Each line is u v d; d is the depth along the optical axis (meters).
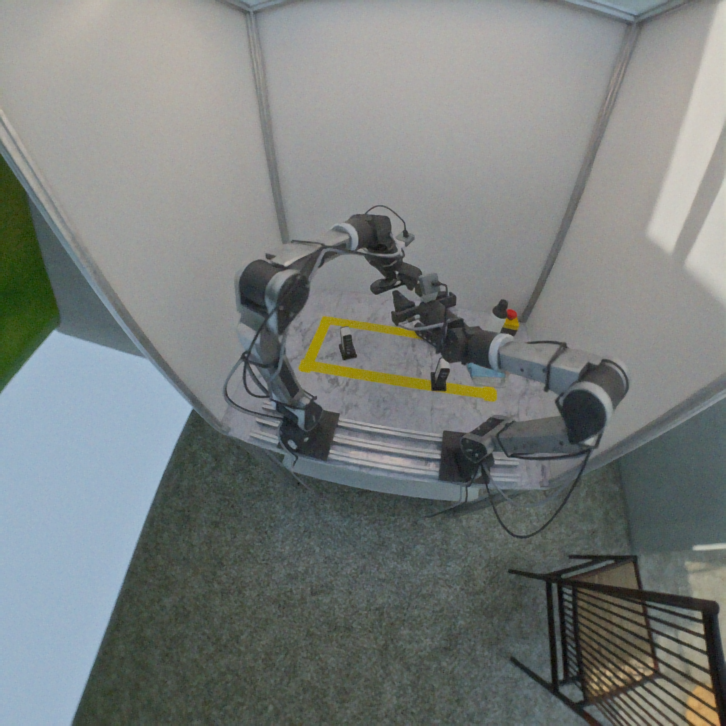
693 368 0.201
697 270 0.193
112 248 0.275
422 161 0.579
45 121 0.119
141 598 0.740
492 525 1.080
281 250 0.333
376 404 0.706
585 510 1.030
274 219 0.767
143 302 0.366
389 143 0.557
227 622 0.754
